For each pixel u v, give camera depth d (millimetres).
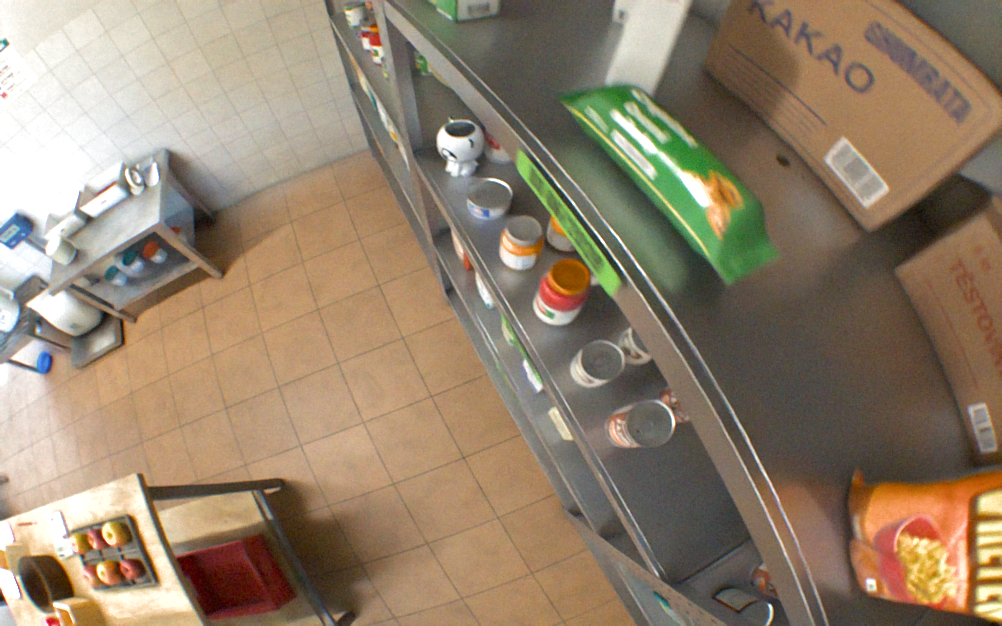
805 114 295
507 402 1505
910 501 143
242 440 1506
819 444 225
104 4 601
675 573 544
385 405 1600
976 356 203
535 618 1270
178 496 800
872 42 179
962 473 204
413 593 1301
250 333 1693
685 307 261
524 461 1533
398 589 1305
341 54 1407
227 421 1533
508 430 1579
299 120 1699
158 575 571
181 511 1168
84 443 1401
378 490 1466
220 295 1761
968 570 82
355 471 1491
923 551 117
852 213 303
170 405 1537
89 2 547
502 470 1517
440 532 1412
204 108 1333
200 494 900
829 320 262
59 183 1109
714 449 251
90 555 548
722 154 322
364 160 2089
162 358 1622
